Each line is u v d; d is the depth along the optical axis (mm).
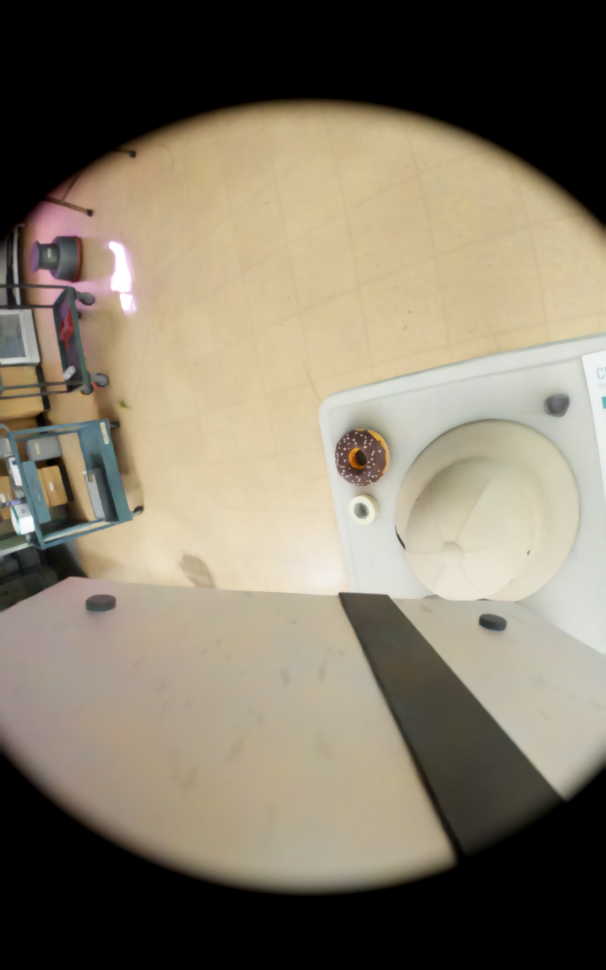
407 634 67
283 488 1841
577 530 448
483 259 1014
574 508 436
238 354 1788
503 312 1027
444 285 1110
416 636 66
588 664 57
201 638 60
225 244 1645
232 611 73
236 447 1991
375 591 700
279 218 1419
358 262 1269
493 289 1024
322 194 1269
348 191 1204
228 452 2048
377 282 1248
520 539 408
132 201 2032
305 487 1741
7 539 3987
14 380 3630
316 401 1563
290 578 1998
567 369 411
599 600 451
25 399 3732
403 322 1233
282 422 1722
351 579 732
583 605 467
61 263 2558
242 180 1475
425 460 543
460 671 55
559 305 926
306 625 70
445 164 977
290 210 1375
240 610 74
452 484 444
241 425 1915
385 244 1187
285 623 70
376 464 579
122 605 71
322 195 1271
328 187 1245
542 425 448
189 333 1990
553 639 68
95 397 3058
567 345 404
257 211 1476
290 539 1911
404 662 56
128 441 2835
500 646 65
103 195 2241
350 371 1419
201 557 2568
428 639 67
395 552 647
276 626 68
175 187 1755
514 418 468
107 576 4188
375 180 1132
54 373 3662
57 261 2564
